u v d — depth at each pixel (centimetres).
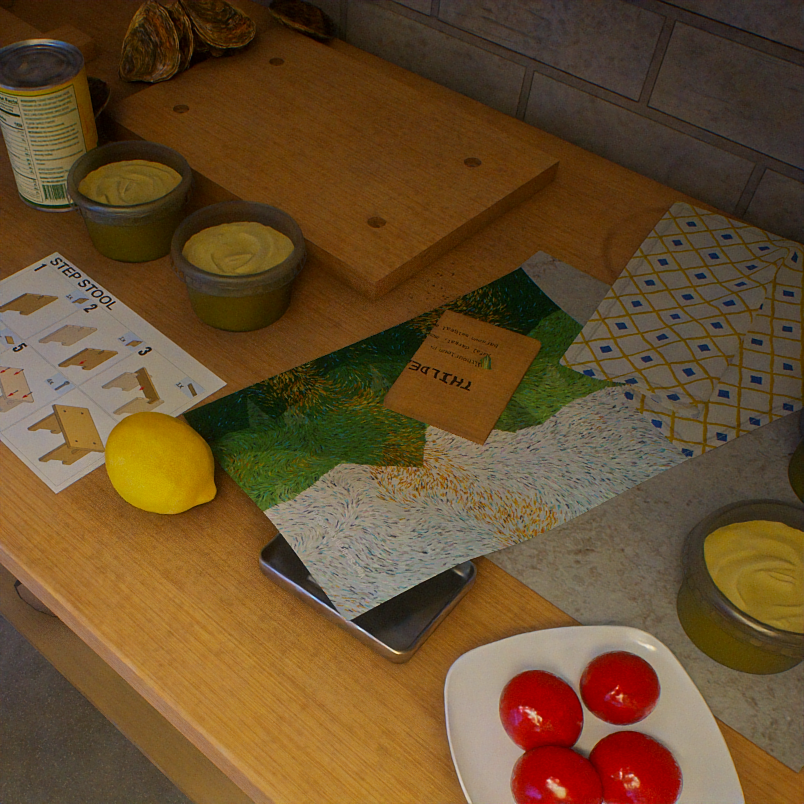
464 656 48.3
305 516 54.1
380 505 54.6
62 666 129.0
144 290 68.7
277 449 58.9
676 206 73.8
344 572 51.8
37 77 67.2
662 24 69.8
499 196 72.0
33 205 74.4
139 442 52.0
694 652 50.4
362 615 51.7
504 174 73.7
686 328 64.4
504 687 46.1
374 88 81.4
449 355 63.5
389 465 57.5
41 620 133.4
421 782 46.4
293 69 83.5
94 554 54.8
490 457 58.6
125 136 79.0
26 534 55.7
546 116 81.4
